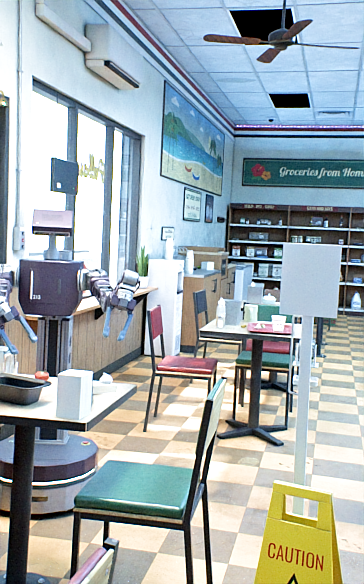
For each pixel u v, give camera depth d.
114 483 2.561
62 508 3.361
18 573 2.691
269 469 4.164
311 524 2.283
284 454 4.455
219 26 6.840
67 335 3.586
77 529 2.440
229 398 5.821
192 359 4.994
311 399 5.950
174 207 8.648
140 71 6.149
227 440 4.674
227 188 12.635
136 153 7.167
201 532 3.279
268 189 12.899
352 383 6.689
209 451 2.731
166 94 7.864
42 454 3.462
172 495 2.474
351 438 4.895
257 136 12.882
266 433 4.742
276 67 8.388
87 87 5.510
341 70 8.439
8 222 4.333
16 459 2.662
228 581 2.861
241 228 13.039
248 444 4.614
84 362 5.827
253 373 4.789
